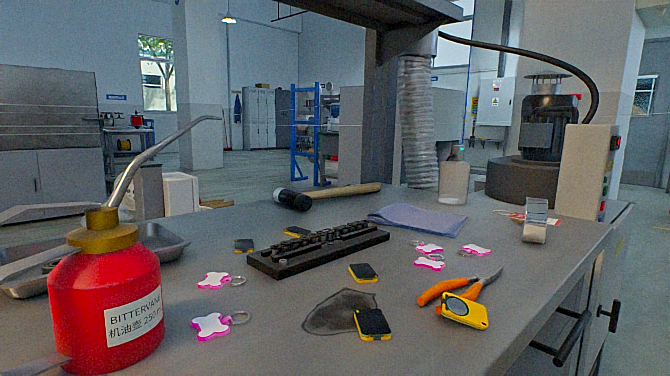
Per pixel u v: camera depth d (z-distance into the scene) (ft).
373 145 3.334
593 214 2.947
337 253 1.613
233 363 0.928
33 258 0.802
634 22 6.868
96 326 0.851
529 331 1.173
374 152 3.359
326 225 2.128
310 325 1.105
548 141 3.811
